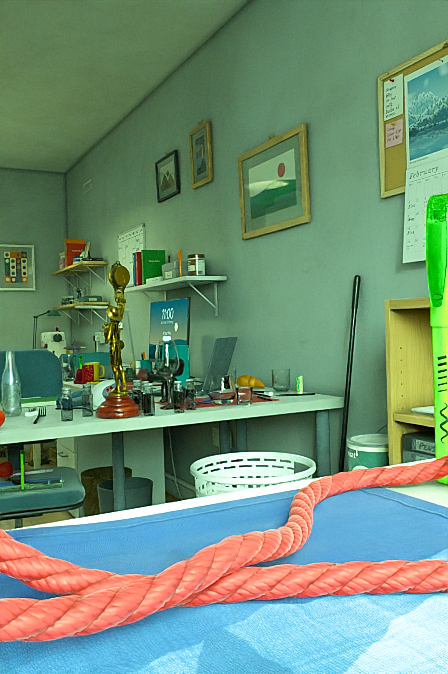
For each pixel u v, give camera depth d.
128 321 3.808
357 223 2.234
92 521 0.260
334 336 2.373
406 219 1.982
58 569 0.167
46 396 2.620
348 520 0.247
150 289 3.634
